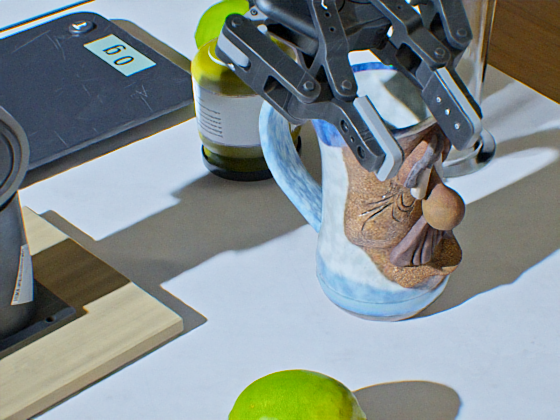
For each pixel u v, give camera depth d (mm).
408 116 868
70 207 1003
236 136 990
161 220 984
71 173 1036
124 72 1107
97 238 973
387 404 829
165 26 1201
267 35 772
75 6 1244
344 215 846
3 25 1220
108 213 995
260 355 869
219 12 1099
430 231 850
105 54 1131
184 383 854
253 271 934
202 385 851
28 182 1031
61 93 1089
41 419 837
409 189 837
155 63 1116
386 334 877
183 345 881
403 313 873
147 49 1134
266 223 974
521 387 833
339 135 814
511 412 818
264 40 760
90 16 1183
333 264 870
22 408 829
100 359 856
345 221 847
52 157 1025
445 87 774
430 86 785
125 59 1123
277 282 923
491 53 2652
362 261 858
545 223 955
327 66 762
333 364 859
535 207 970
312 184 904
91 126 1049
